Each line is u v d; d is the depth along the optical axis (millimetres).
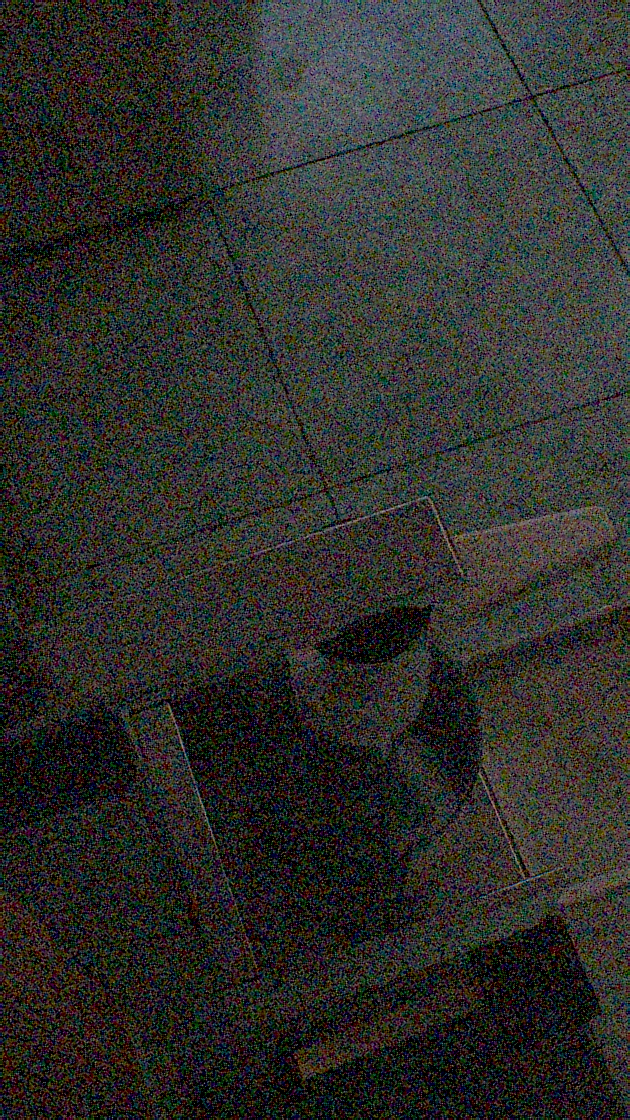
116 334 1548
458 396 1509
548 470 1470
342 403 1507
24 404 1513
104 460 1484
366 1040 1148
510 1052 1230
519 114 1665
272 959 490
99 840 342
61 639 296
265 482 1470
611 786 540
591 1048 1230
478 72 1692
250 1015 451
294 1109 1189
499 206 1610
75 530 1451
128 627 297
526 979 1115
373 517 306
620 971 1262
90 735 314
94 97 1410
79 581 1427
